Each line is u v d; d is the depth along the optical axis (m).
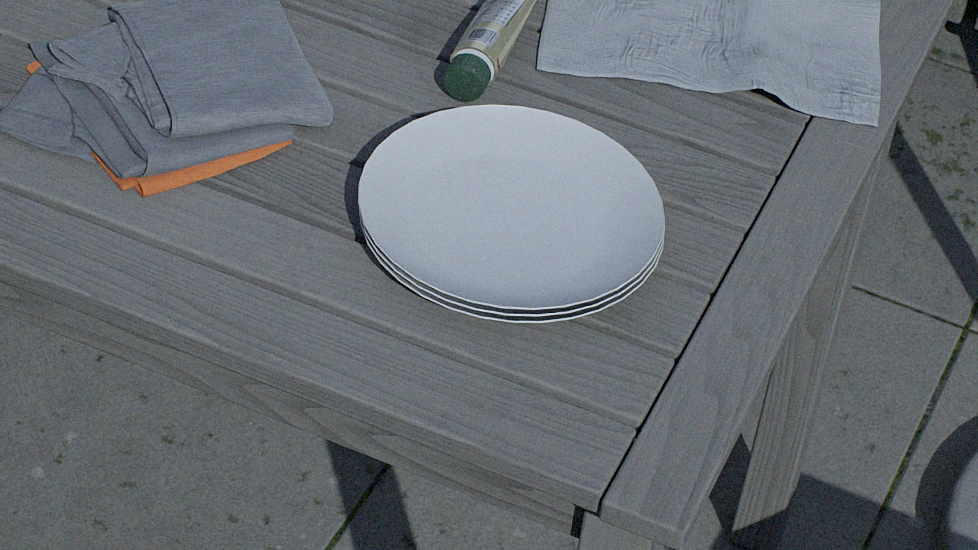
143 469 2.443
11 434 2.463
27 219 1.617
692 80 1.804
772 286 1.637
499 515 2.442
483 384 1.537
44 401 2.503
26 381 2.523
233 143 1.670
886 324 2.724
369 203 1.617
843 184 1.730
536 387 1.548
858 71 1.833
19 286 1.589
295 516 2.414
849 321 2.722
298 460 2.473
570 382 1.546
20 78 1.733
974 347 2.708
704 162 1.734
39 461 2.438
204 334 1.548
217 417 2.509
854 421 2.598
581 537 1.537
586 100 1.778
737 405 1.544
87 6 1.808
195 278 1.588
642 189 1.659
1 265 1.584
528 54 1.815
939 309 2.751
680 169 1.726
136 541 2.369
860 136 1.776
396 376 1.535
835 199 1.716
